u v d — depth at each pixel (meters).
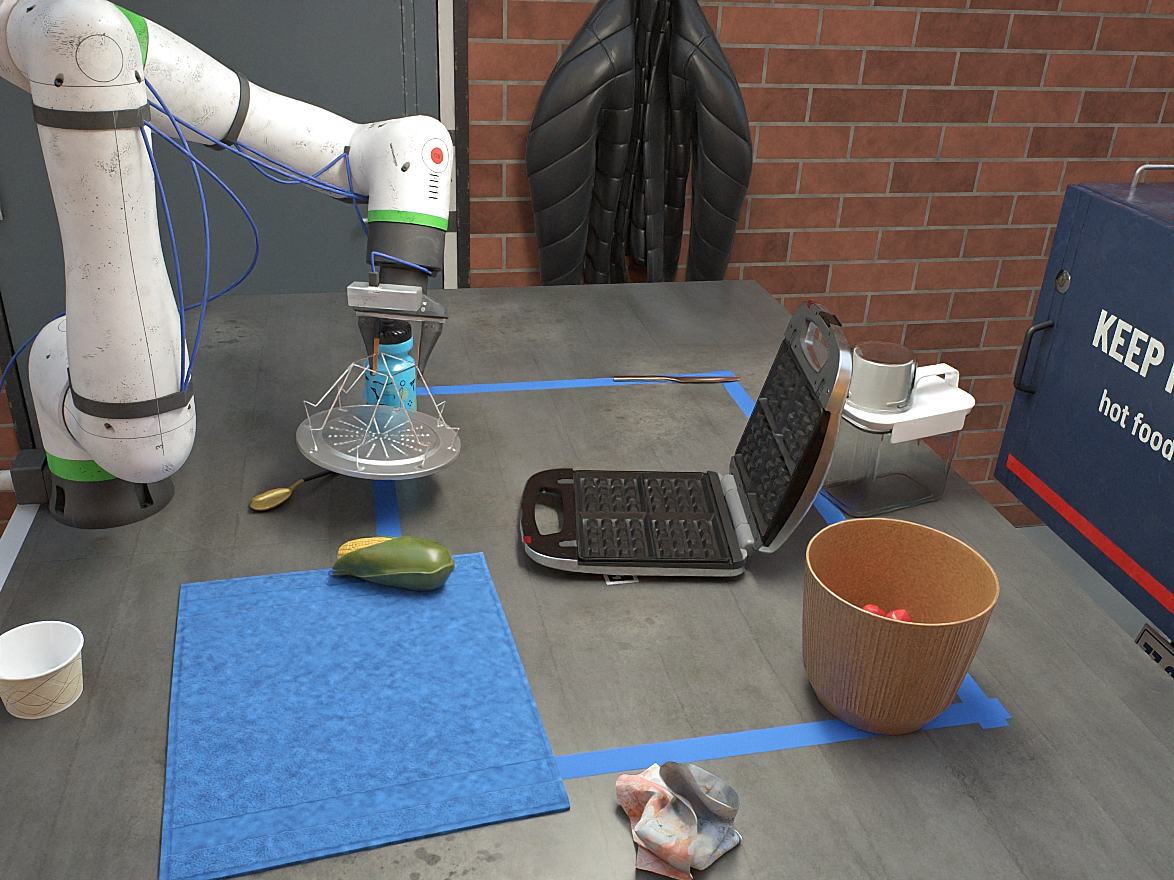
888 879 0.929
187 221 2.324
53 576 1.268
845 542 1.155
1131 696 1.160
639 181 2.361
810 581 1.061
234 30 2.168
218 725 1.054
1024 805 1.012
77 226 1.068
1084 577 3.013
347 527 1.392
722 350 1.989
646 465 1.578
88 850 0.918
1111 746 1.089
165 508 1.413
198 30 2.154
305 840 0.933
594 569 1.295
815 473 1.244
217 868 0.903
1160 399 1.475
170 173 2.270
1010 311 2.871
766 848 0.953
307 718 1.068
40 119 1.024
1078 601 1.316
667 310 2.166
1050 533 3.218
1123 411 1.548
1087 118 2.651
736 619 1.252
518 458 1.580
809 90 2.470
